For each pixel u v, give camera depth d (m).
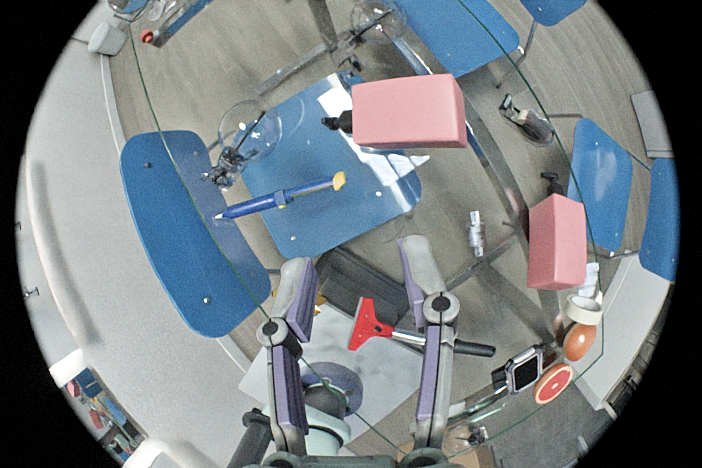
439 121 0.272
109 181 1.004
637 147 0.901
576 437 1.286
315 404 0.475
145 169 0.403
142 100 1.168
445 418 0.053
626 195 0.595
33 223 0.434
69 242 0.629
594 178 0.614
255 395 0.630
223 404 0.966
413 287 0.092
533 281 0.330
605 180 0.610
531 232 0.363
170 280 0.390
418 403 0.058
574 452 1.365
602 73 0.869
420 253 0.104
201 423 0.775
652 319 0.563
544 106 0.990
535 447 1.334
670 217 0.343
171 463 0.442
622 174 0.586
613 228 0.622
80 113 0.837
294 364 0.085
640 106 0.763
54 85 0.579
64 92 0.681
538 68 0.956
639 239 0.992
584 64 0.889
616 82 0.852
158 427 0.574
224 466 0.673
